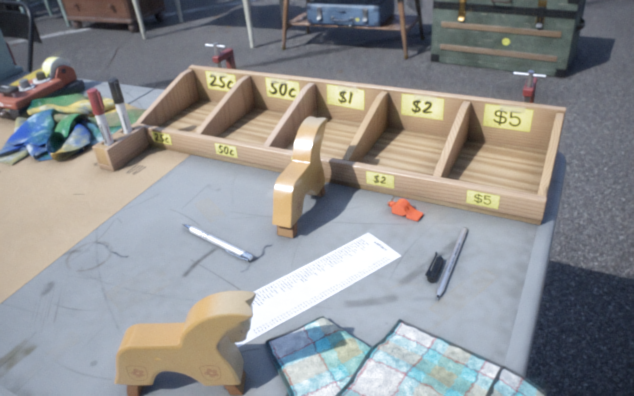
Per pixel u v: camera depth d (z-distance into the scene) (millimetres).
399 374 501
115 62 3821
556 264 1669
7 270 715
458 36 3109
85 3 4496
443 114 889
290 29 4138
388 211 757
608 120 2452
